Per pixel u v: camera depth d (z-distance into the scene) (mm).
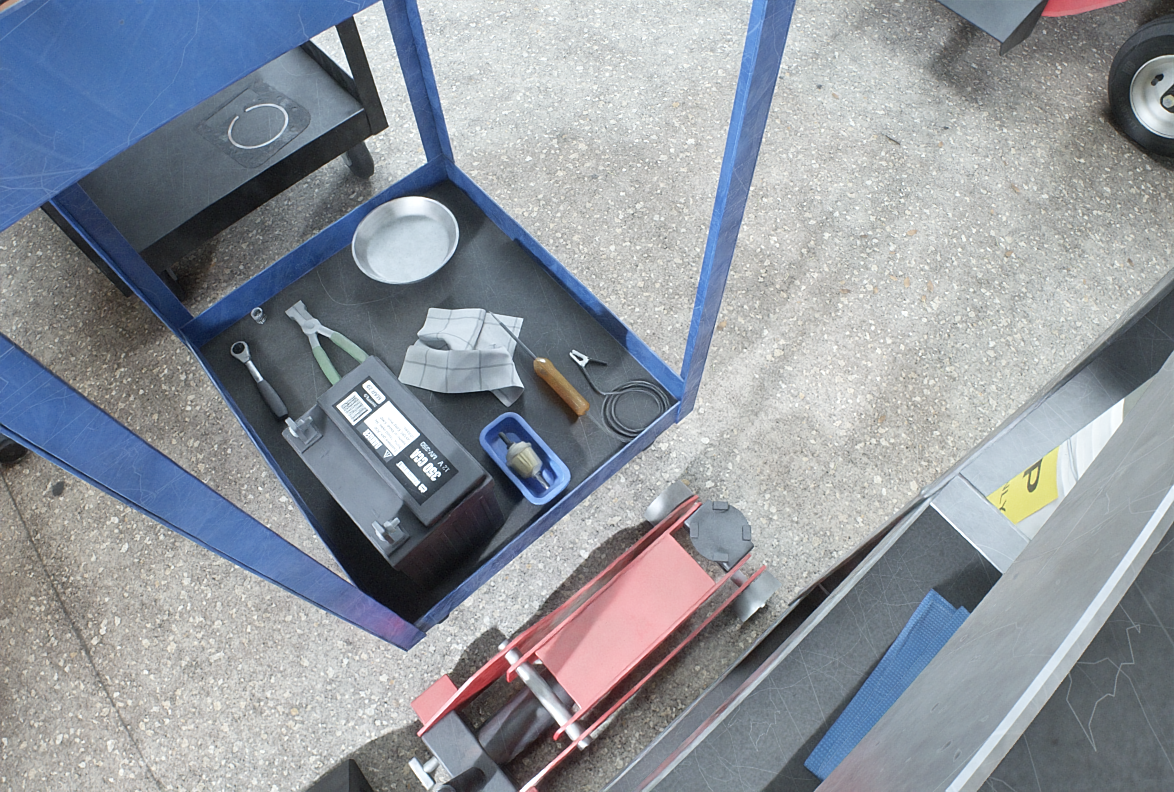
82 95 187
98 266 935
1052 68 1365
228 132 1131
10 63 167
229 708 888
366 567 838
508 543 848
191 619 935
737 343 1098
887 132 1280
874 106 1308
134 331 1123
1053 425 370
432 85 906
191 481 338
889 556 491
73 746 864
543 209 1208
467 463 716
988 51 1382
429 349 937
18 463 1030
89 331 1125
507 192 1224
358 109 1145
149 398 1072
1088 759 128
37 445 256
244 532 402
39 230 1219
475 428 909
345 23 943
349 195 1229
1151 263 1161
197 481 341
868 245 1173
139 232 1051
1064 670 88
